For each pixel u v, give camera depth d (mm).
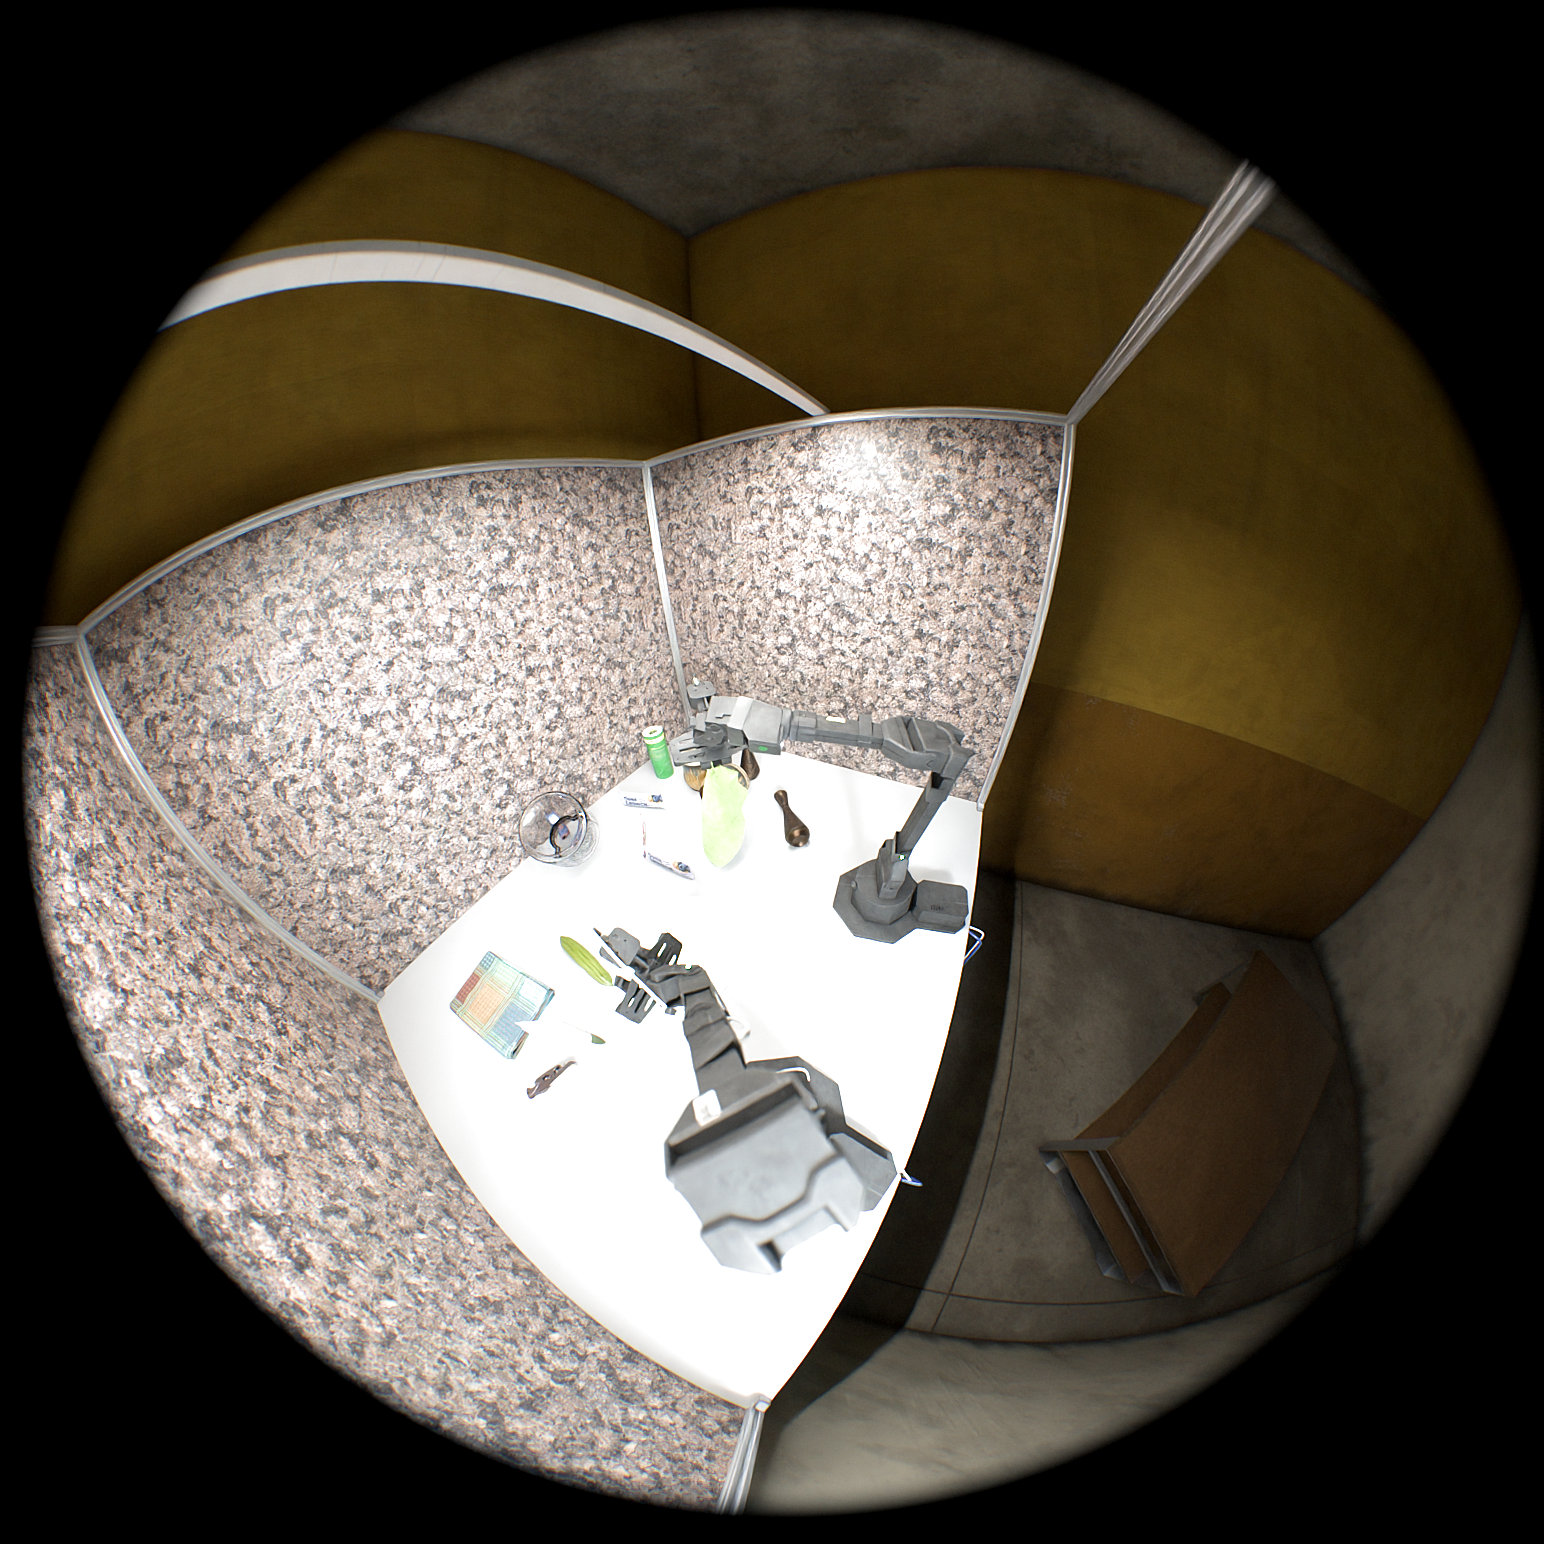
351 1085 199
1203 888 1071
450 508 455
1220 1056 432
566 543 728
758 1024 531
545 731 839
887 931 663
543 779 864
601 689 975
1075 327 397
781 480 720
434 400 344
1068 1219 401
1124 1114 561
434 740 575
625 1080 437
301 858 324
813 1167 123
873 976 595
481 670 641
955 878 764
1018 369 565
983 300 460
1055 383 542
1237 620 598
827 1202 106
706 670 1197
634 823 969
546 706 824
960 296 477
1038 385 569
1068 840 1364
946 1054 1009
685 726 1377
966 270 407
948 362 637
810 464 669
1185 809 990
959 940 635
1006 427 450
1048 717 1145
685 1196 105
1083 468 656
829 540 763
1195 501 513
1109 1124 556
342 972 376
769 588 912
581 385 616
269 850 262
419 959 555
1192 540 580
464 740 641
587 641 885
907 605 770
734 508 814
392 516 361
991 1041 1015
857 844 876
